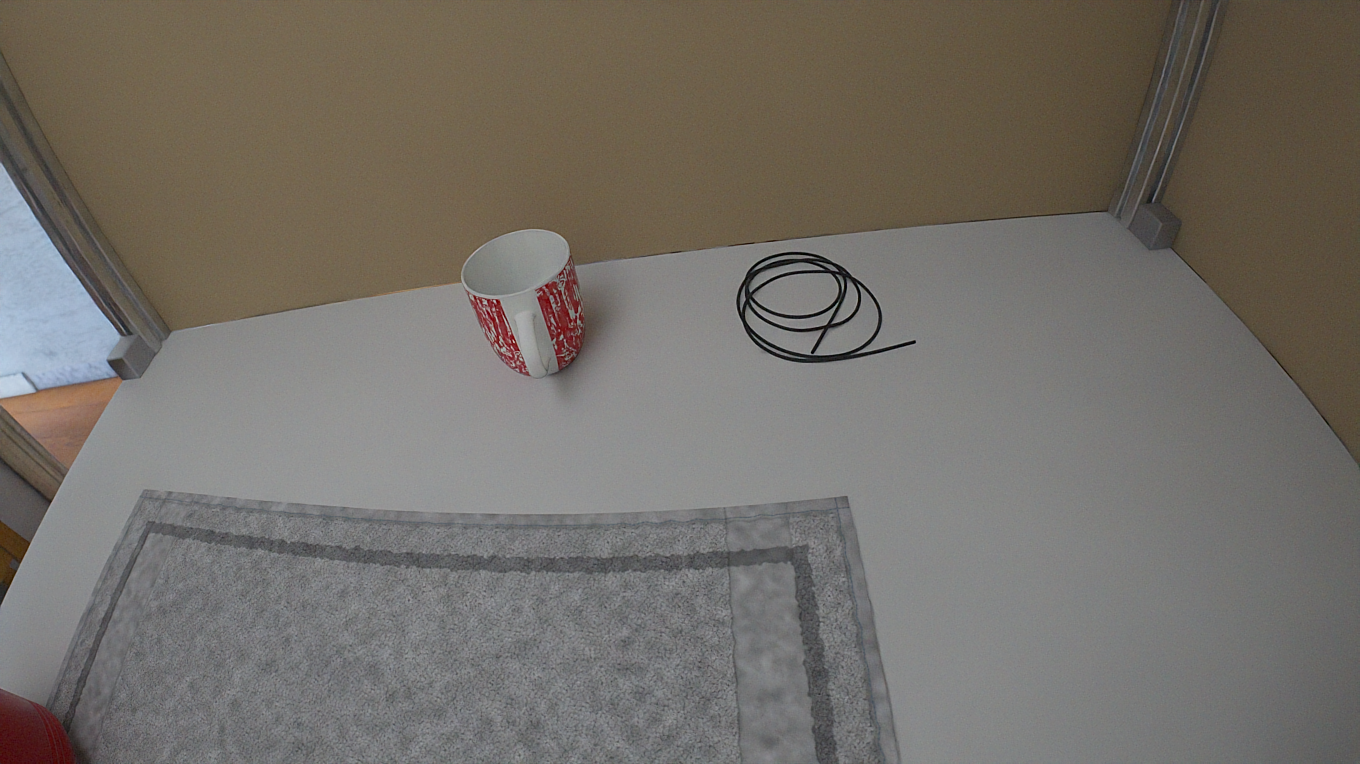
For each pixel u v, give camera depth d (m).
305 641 0.292
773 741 0.247
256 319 0.552
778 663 0.277
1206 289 0.457
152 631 0.286
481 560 0.335
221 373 0.491
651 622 0.301
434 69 0.413
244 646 0.286
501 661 0.287
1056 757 0.218
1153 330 0.426
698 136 0.480
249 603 0.309
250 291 0.534
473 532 0.350
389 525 0.355
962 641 0.275
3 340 1.596
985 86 0.461
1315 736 0.175
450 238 0.524
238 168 0.439
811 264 0.530
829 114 0.475
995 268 0.506
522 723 0.261
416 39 0.394
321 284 0.540
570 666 0.284
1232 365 0.385
